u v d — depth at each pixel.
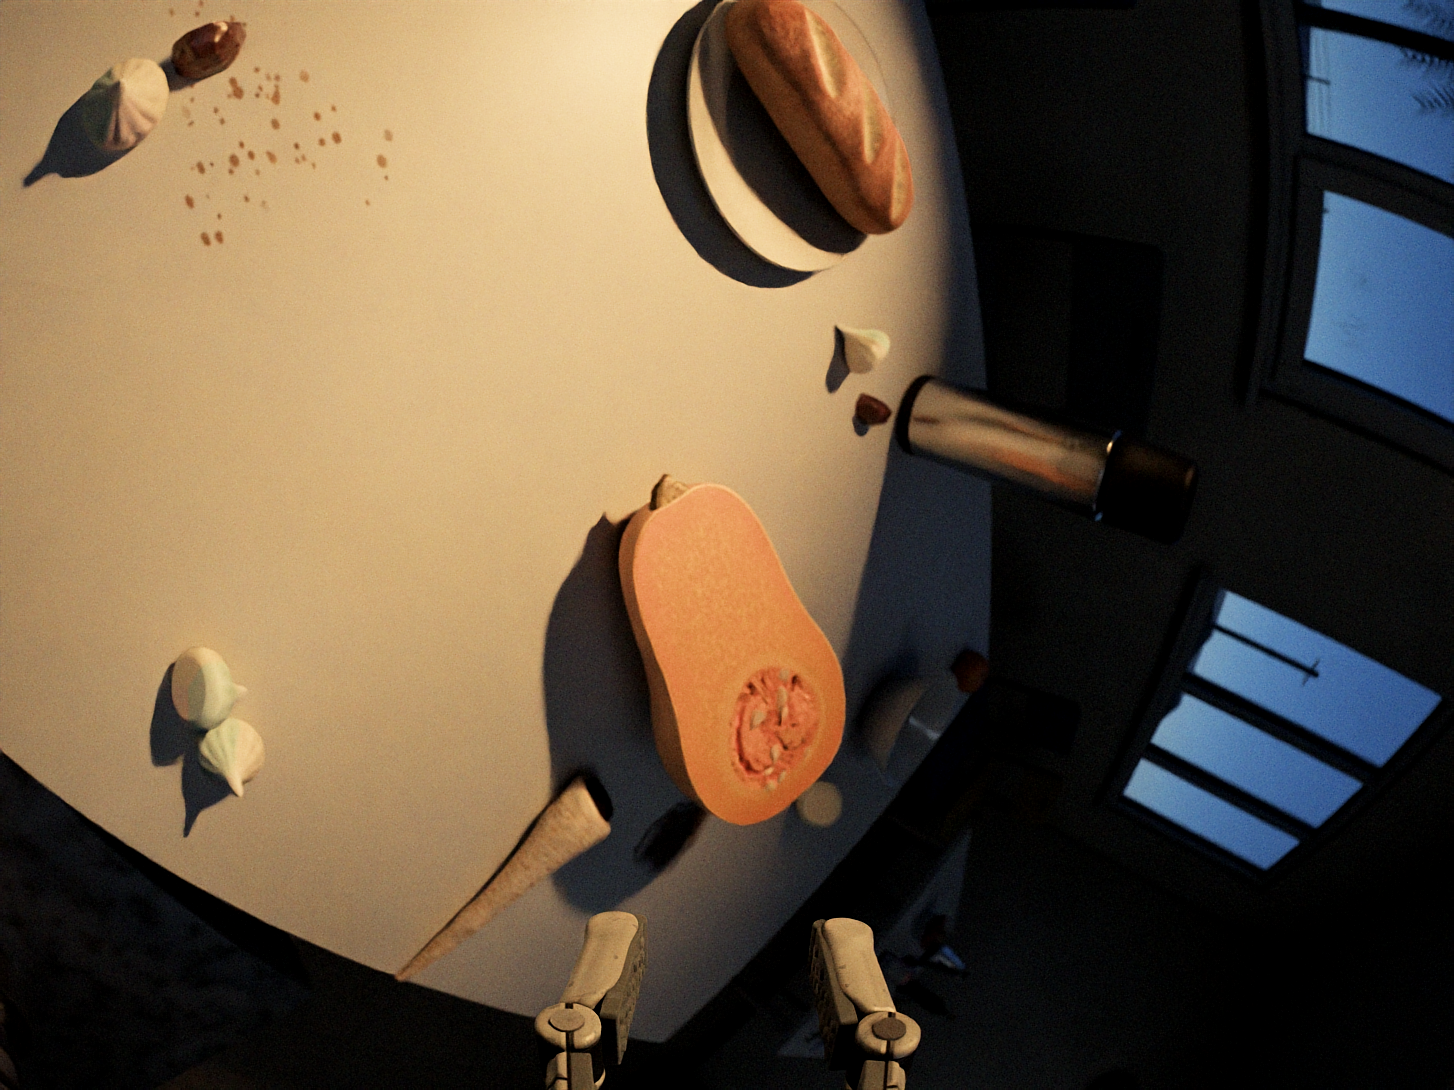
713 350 0.390
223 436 0.222
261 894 0.292
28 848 0.246
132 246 0.165
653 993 0.670
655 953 0.628
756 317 0.404
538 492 0.344
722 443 0.424
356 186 0.222
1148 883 2.771
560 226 0.294
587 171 0.290
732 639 0.395
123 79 0.112
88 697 0.201
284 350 0.229
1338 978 1.365
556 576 0.372
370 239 0.236
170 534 0.217
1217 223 0.942
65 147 0.125
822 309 0.443
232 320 0.208
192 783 0.250
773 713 0.425
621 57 0.272
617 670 0.433
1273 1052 1.487
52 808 0.261
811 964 0.124
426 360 0.276
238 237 0.196
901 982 1.423
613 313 0.334
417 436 0.287
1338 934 1.617
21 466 0.157
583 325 0.325
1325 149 0.637
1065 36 0.901
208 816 0.259
